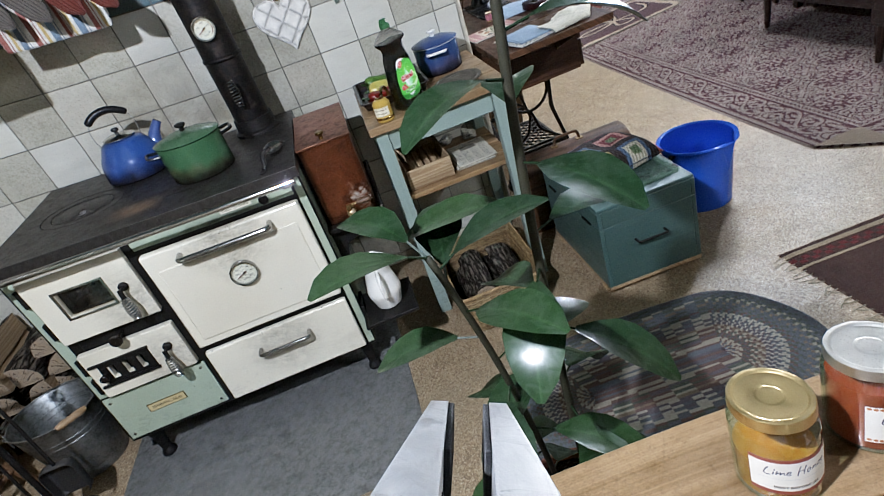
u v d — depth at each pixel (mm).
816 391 720
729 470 669
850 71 2933
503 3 2844
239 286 1833
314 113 2102
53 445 2047
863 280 1858
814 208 2199
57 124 2193
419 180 2135
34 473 2289
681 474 679
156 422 2023
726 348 1781
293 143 1891
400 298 1972
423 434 174
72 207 1969
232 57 1980
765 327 1806
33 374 2246
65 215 1918
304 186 1788
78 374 1885
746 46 3555
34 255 1689
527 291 853
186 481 2001
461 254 2387
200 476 1999
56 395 2239
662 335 1890
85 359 1843
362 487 1754
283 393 2212
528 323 796
